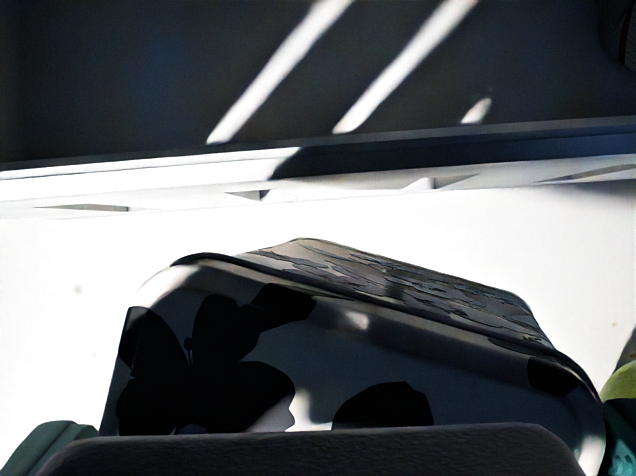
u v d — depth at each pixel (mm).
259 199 311
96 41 348
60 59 349
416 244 351
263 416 118
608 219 348
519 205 349
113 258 357
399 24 343
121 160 154
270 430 118
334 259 183
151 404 121
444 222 351
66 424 135
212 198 245
